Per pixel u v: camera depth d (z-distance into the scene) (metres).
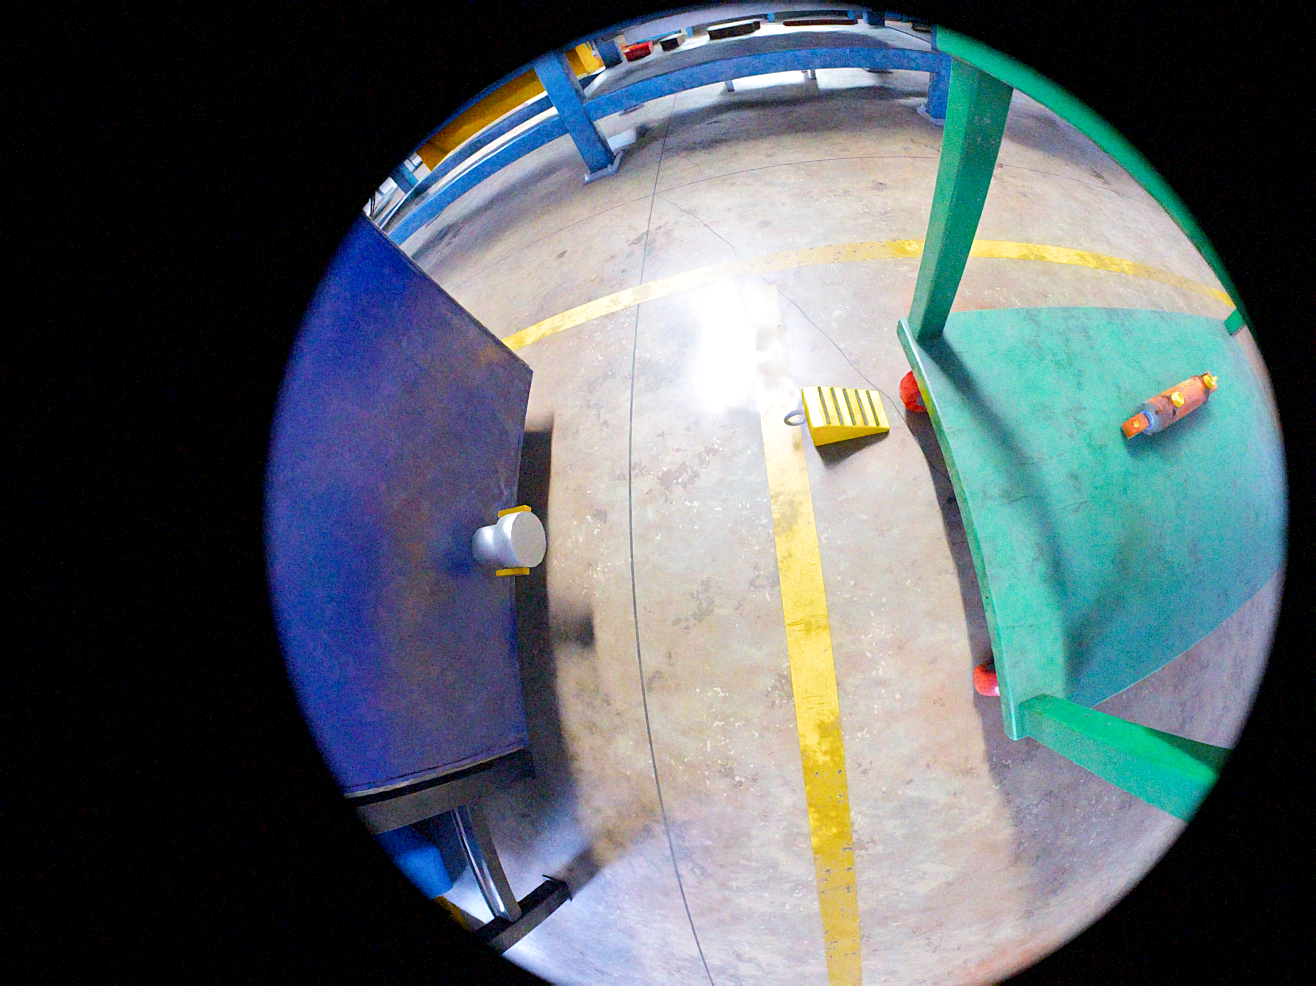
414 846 0.335
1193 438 0.397
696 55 0.765
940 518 0.630
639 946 0.483
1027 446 0.438
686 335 0.785
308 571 0.214
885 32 0.752
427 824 0.397
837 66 0.746
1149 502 0.393
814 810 0.542
